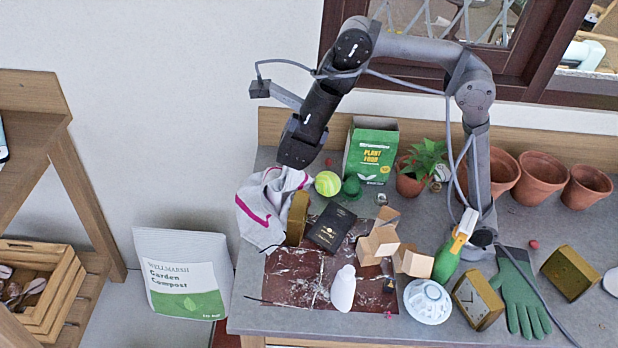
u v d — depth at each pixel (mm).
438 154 979
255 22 960
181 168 1313
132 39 1001
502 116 1124
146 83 1090
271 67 1044
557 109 1100
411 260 846
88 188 1341
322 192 1038
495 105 1100
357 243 936
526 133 1138
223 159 1278
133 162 1302
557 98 1094
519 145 1169
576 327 852
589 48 1437
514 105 1097
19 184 960
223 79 1074
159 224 1527
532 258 976
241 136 1210
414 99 1096
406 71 1083
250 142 1225
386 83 1082
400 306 862
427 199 1093
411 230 1013
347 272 757
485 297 786
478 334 828
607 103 1098
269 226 985
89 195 1351
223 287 1459
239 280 878
